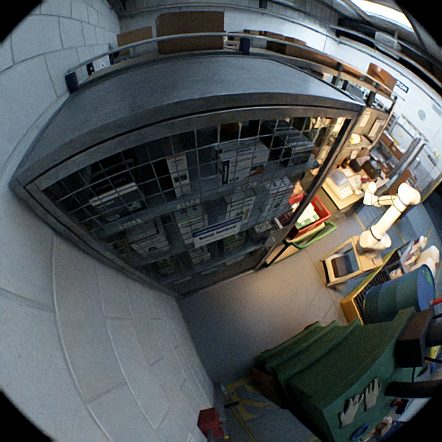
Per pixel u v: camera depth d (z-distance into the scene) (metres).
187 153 0.676
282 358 1.155
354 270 2.025
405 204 0.817
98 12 0.453
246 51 0.605
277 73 0.424
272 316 1.779
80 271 0.400
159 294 1.212
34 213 0.256
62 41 0.228
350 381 0.383
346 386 0.367
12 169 0.177
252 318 1.774
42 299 0.204
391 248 2.174
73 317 0.280
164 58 0.531
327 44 3.079
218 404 0.860
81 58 0.480
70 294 0.311
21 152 0.206
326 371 0.645
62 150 0.203
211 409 0.581
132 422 0.182
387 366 0.335
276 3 1.899
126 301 0.635
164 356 0.706
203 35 0.489
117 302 0.554
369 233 1.201
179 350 0.993
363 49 2.299
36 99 0.224
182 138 0.733
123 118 0.224
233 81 0.327
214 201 0.903
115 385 0.263
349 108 0.366
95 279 0.470
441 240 2.161
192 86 0.302
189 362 1.044
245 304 1.862
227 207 0.723
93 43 0.598
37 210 0.249
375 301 1.295
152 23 1.912
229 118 0.305
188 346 1.285
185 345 1.212
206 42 0.577
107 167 0.464
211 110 0.286
